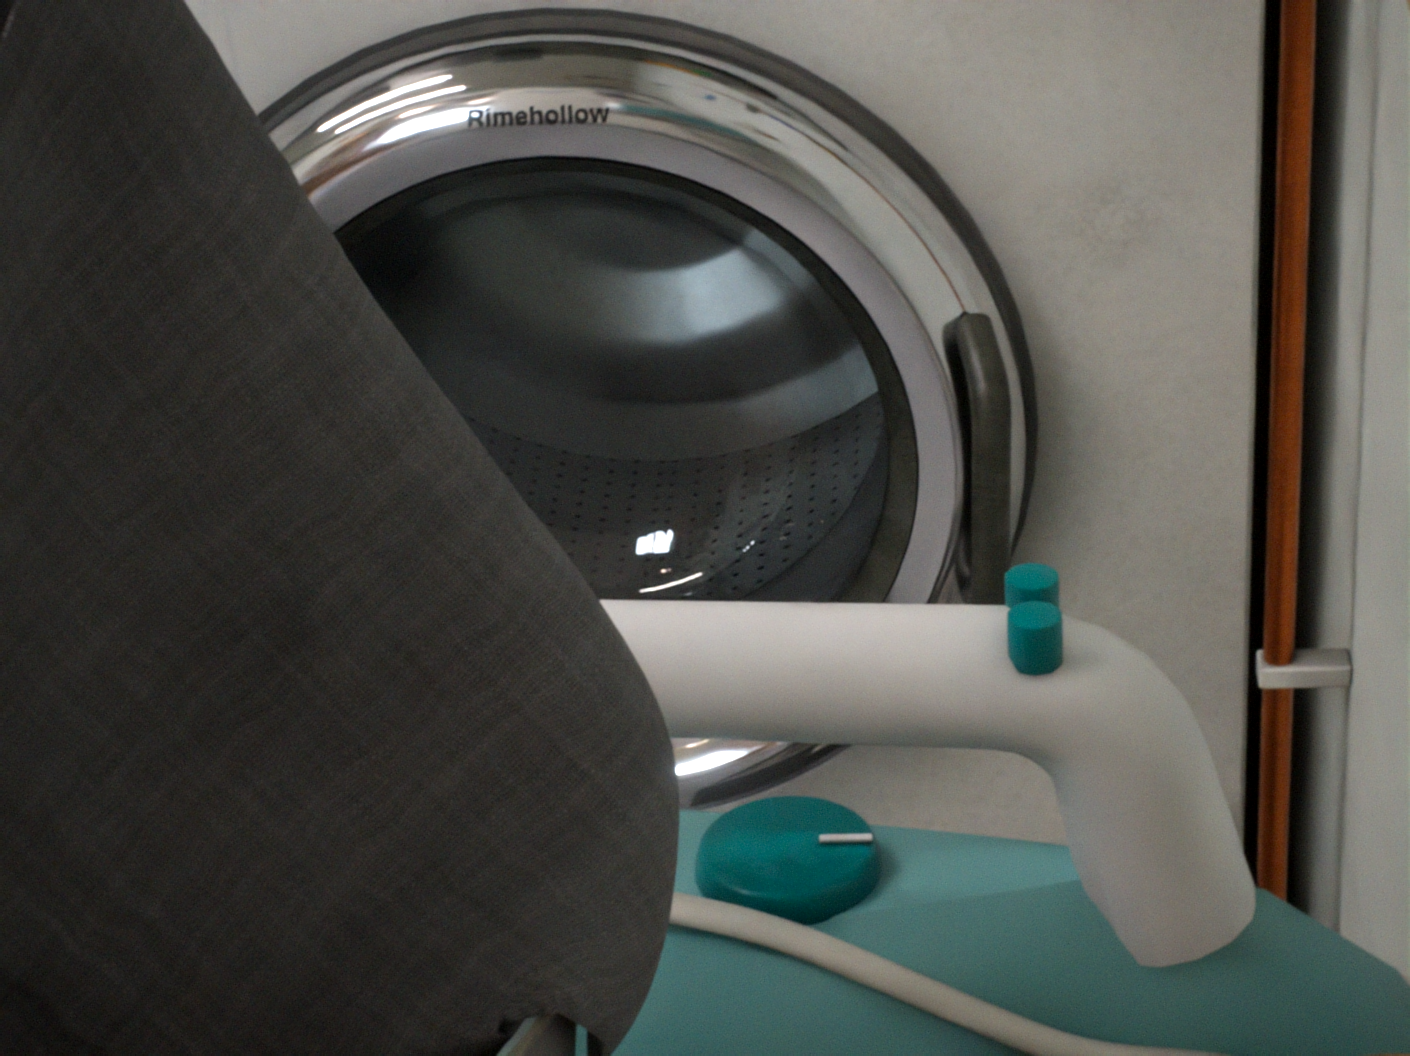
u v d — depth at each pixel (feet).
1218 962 2.296
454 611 1.655
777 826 2.332
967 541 5.211
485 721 1.681
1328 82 5.205
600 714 1.693
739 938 2.246
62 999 1.641
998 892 2.283
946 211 5.119
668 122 4.876
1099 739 2.192
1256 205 5.061
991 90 4.985
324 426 1.593
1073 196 5.066
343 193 4.964
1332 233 5.206
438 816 1.684
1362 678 4.973
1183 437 5.267
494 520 1.657
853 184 4.925
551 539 1.694
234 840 1.664
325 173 4.949
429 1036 1.607
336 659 1.653
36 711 1.597
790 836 2.320
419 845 1.677
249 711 1.653
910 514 5.220
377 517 1.622
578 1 4.950
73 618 1.592
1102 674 2.192
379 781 1.680
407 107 4.899
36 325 1.506
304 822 1.672
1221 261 5.107
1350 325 5.004
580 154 4.929
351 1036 1.624
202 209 1.523
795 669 2.192
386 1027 1.619
